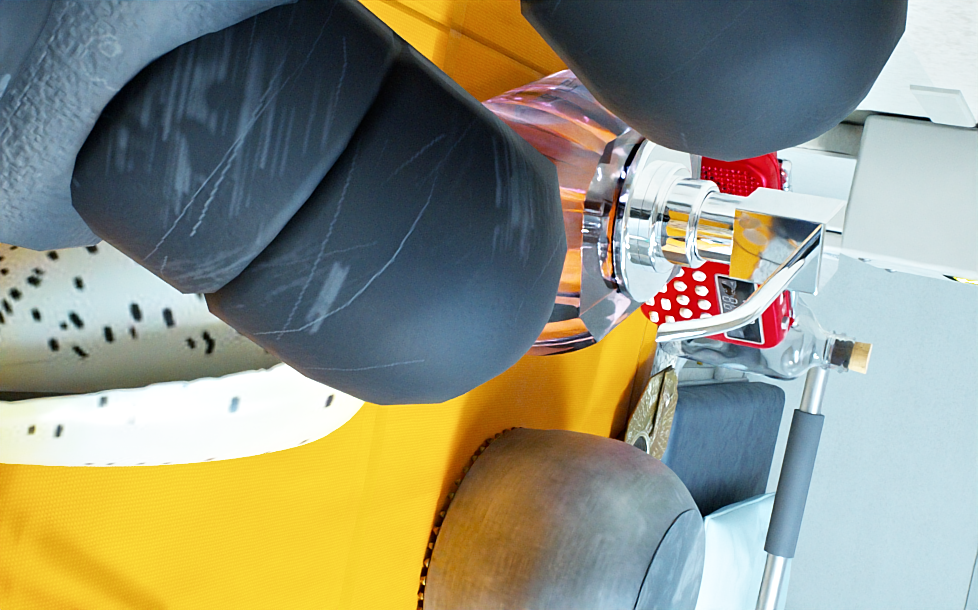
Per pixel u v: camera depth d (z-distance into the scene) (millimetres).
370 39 61
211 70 56
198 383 207
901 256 675
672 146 68
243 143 57
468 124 63
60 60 54
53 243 62
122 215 59
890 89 613
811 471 1257
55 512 259
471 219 61
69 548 265
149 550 289
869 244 684
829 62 61
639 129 69
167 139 56
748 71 61
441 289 61
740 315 303
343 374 65
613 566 391
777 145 66
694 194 363
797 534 1261
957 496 2057
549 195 66
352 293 60
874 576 2116
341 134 58
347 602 377
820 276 348
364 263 60
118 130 56
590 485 406
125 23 53
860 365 559
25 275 206
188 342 219
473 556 404
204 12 55
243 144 57
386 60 61
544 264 65
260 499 324
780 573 1264
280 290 61
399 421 382
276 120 57
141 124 56
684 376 1777
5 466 244
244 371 211
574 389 506
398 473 388
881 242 680
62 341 207
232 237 59
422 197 60
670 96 63
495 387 439
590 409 528
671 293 528
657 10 59
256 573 330
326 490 353
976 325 2052
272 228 59
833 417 2160
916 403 2094
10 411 195
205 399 210
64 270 208
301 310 61
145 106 56
